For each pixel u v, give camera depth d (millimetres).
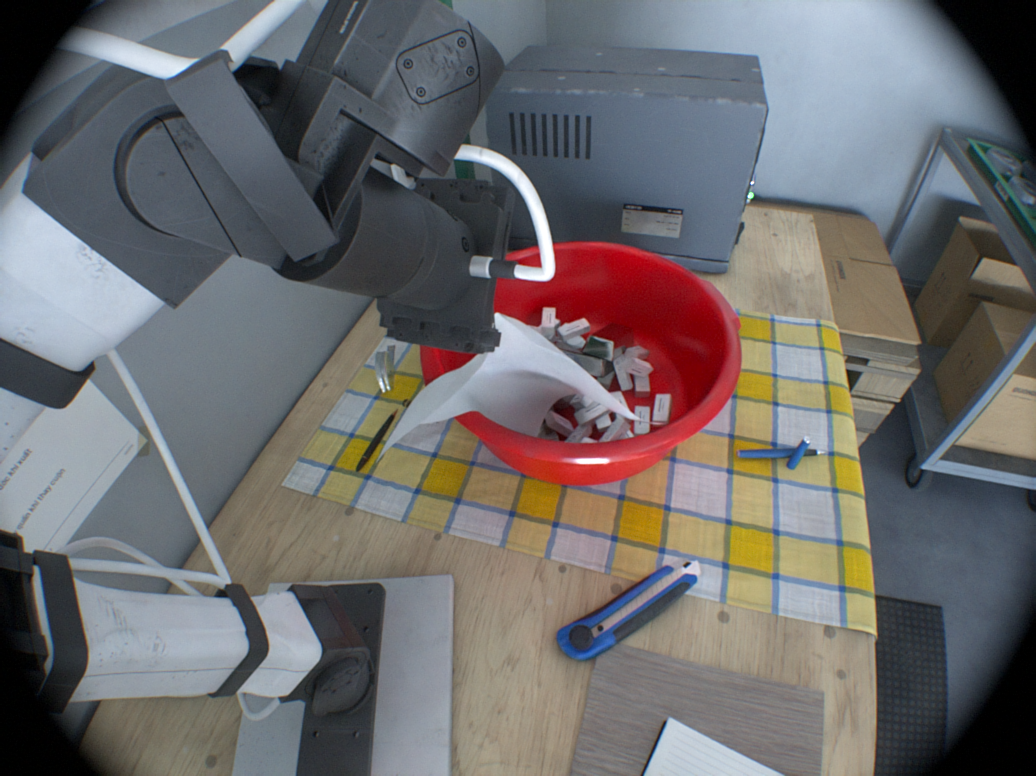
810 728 423
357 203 184
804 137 1627
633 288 743
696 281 655
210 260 155
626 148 761
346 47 158
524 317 795
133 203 126
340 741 429
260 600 348
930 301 1610
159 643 253
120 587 514
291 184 145
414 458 670
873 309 1345
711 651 484
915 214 1598
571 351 707
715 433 659
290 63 178
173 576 301
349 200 184
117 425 490
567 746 439
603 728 444
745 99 660
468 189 286
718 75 737
